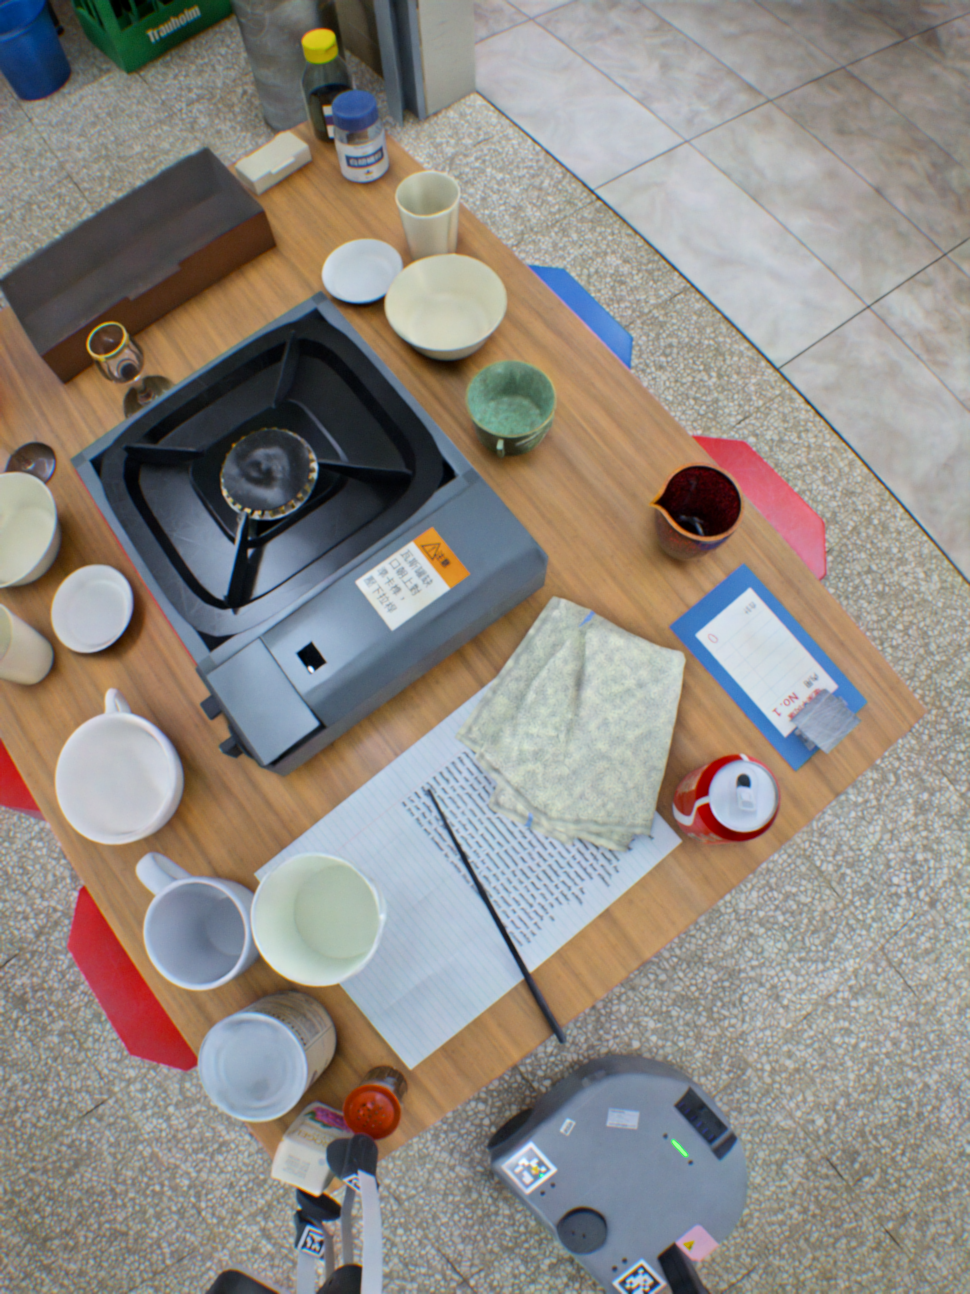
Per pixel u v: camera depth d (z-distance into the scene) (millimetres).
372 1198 487
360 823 699
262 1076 546
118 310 773
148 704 723
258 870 688
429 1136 1292
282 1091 543
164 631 740
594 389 805
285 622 650
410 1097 644
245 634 652
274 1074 546
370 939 667
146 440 699
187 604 657
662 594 753
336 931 668
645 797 688
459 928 679
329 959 653
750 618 747
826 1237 1243
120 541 671
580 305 1154
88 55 1912
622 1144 1149
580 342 819
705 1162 1141
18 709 719
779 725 723
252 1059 548
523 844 697
